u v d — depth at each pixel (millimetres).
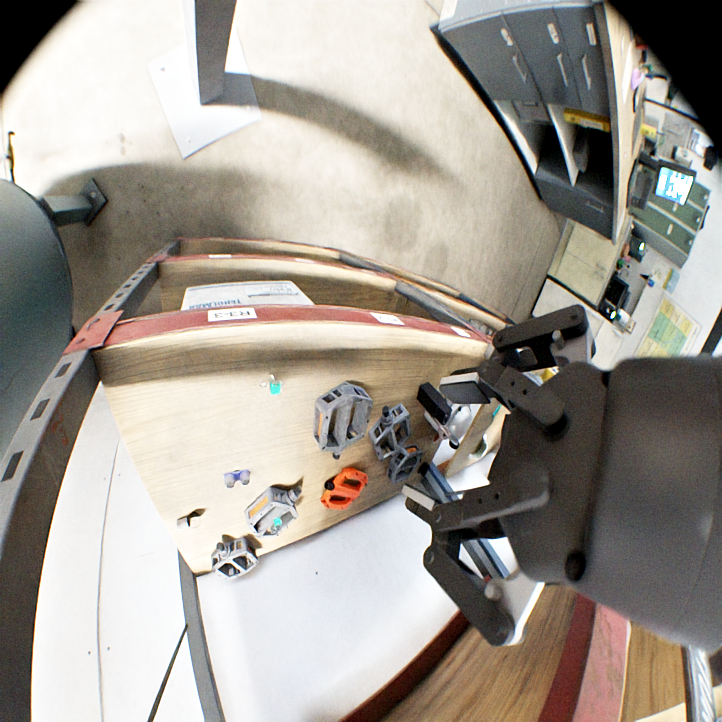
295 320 263
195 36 161
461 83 701
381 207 1101
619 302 1657
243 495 384
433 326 428
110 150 367
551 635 175
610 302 1772
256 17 307
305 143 744
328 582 570
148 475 256
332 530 671
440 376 492
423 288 874
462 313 1059
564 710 62
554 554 60
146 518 520
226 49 249
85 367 136
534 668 158
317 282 638
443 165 1049
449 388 155
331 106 669
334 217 1034
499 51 386
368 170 938
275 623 474
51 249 261
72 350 130
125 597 380
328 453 441
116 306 206
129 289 250
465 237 1485
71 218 343
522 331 102
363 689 420
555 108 510
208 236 803
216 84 381
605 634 84
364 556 641
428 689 331
